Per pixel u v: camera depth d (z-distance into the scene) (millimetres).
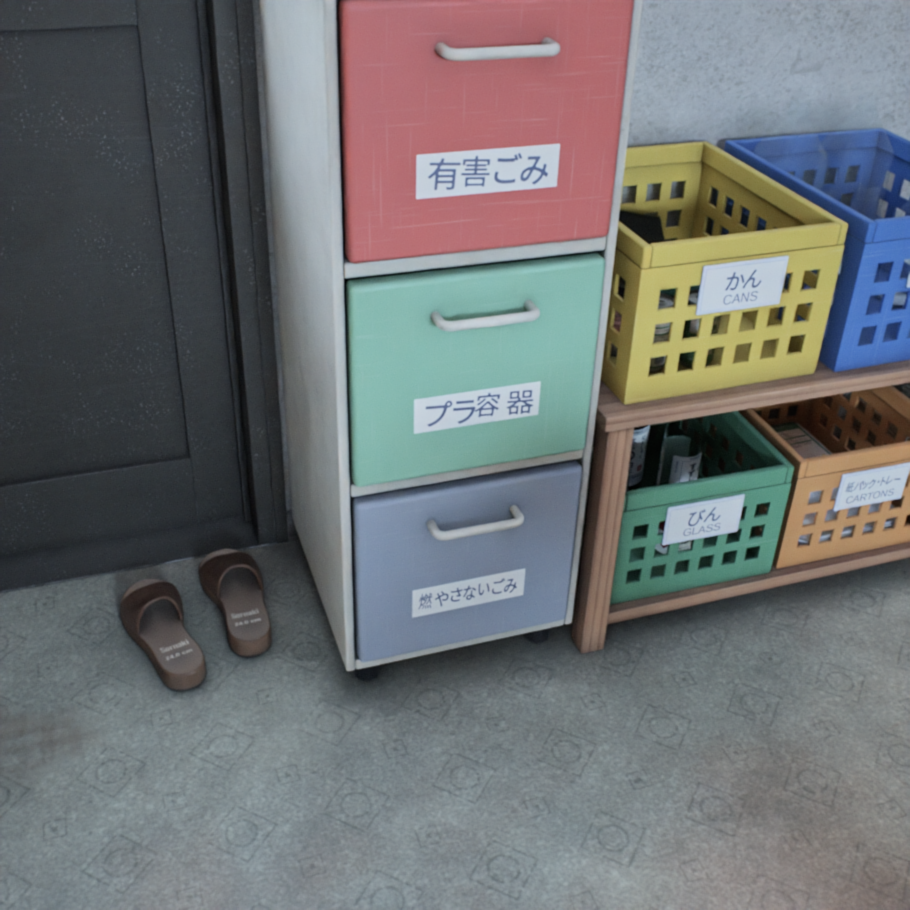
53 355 1709
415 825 1433
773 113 1794
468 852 1400
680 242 1385
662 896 1354
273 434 1800
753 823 1451
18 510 1820
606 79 1217
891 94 1850
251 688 1630
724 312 1466
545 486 1509
